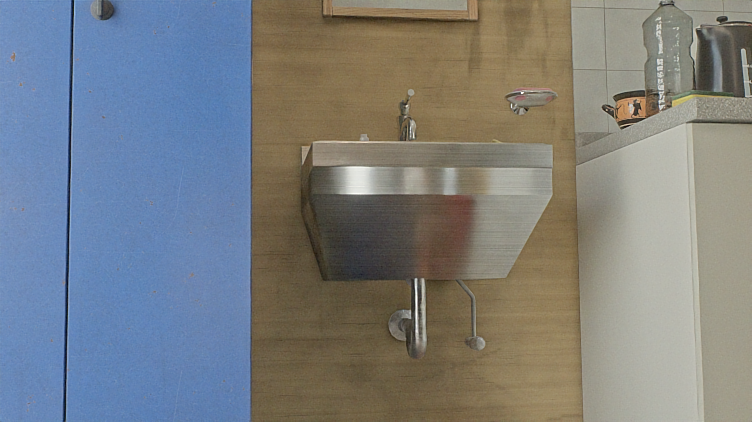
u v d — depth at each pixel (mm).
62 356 1540
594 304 2093
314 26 2169
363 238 1841
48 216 1558
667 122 1733
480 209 1819
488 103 2206
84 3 1598
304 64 2158
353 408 2100
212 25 1623
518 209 1829
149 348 1559
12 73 1572
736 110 1634
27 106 1570
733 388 1609
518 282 2176
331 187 1757
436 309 2145
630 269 1897
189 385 1562
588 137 2213
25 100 1570
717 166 1643
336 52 2170
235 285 1587
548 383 2163
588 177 2131
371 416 2103
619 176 1955
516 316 2168
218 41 1622
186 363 1564
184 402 1558
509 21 2232
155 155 1590
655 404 1780
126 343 1555
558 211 2204
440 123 2187
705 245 1626
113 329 1554
